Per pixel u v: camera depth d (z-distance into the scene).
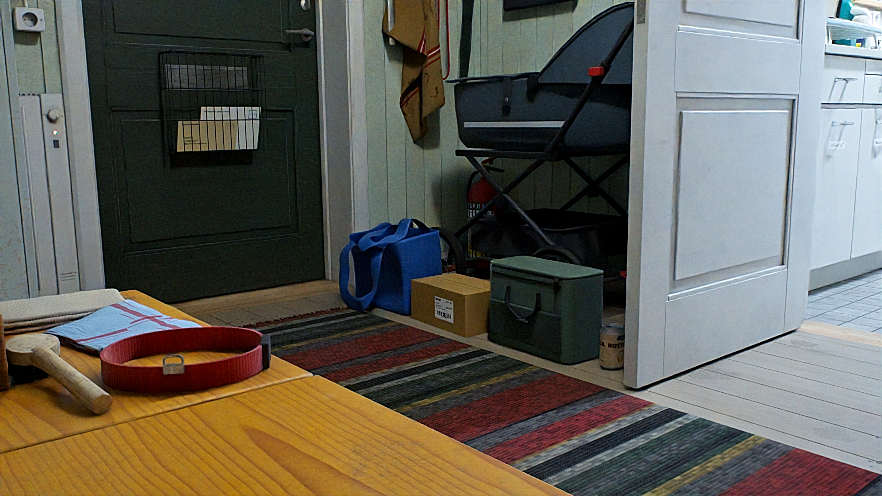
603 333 2.026
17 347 0.631
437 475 0.459
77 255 2.393
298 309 2.735
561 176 3.082
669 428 1.636
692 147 1.897
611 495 1.349
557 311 2.077
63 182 2.268
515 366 2.059
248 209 2.973
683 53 1.818
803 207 2.301
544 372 2.008
